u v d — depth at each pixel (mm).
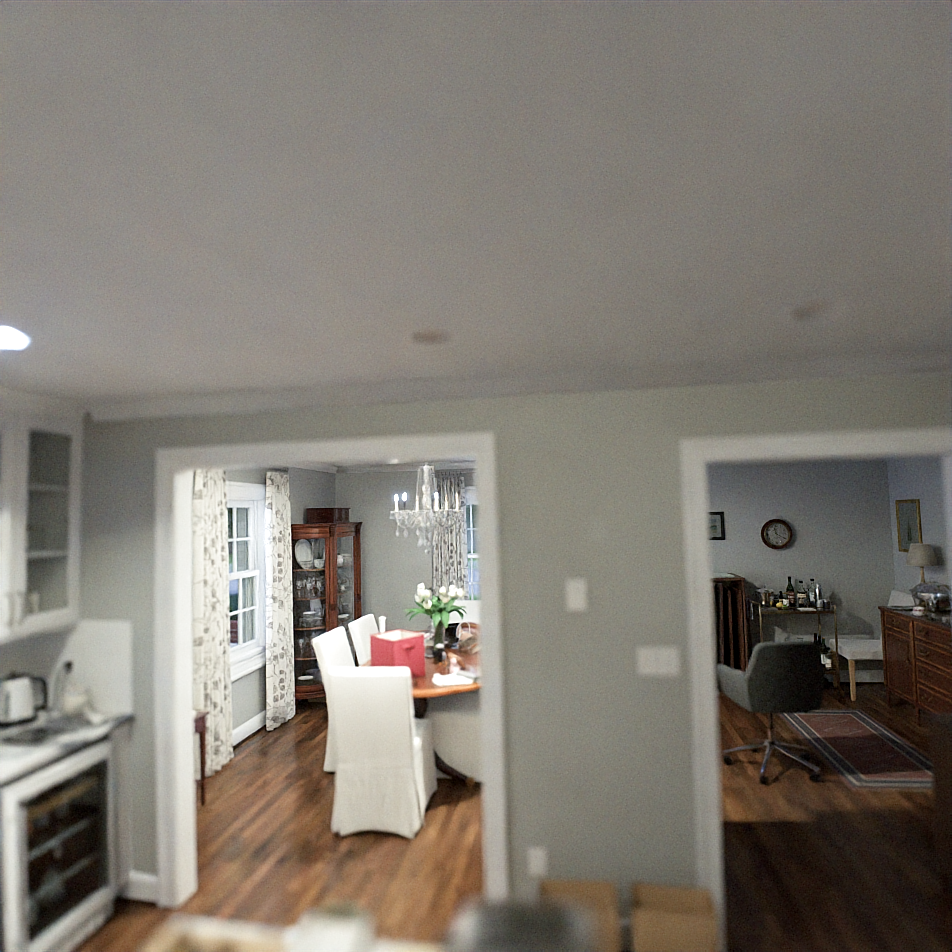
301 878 3008
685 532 2499
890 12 701
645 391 2572
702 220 1239
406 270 1466
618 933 2173
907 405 2387
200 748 3833
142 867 2831
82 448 3031
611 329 1988
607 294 1663
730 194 1135
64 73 769
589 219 1228
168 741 2833
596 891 2361
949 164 1030
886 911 2585
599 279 1553
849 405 2426
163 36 718
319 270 1450
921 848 3057
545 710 2555
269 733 5112
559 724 2541
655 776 2460
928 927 2462
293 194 1101
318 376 2547
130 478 2978
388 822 3415
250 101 845
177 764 2839
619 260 1436
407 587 6900
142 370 2352
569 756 2525
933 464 5287
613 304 1745
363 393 2760
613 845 2469
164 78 790
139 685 2895
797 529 6221
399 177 1056
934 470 5275
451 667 4079
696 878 2404
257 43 738
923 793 3652
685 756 2445
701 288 1629
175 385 2633
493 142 961
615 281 1569
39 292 1516
